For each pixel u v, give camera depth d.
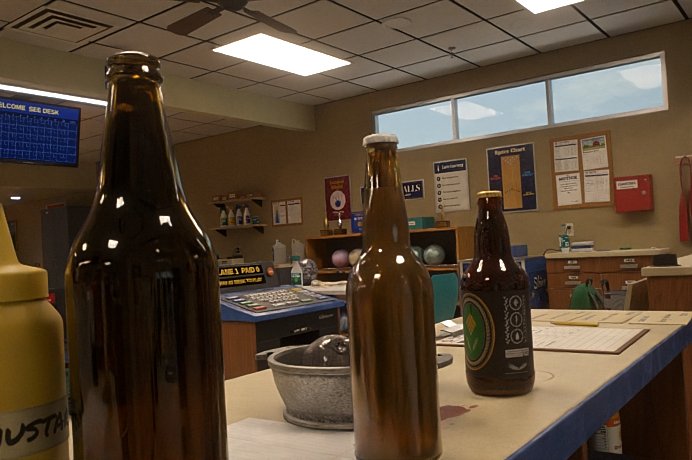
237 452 0.528
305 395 0.580
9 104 5.780
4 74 4.682
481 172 6.274
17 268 0.319
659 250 4.922
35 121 5.987
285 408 0.644
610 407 0.690
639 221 5.404
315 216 7.568
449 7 4.587
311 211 7.605
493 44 5.525
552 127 5.867
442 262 6.523
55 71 5.001
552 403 0.628
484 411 0.613
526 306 0.671
